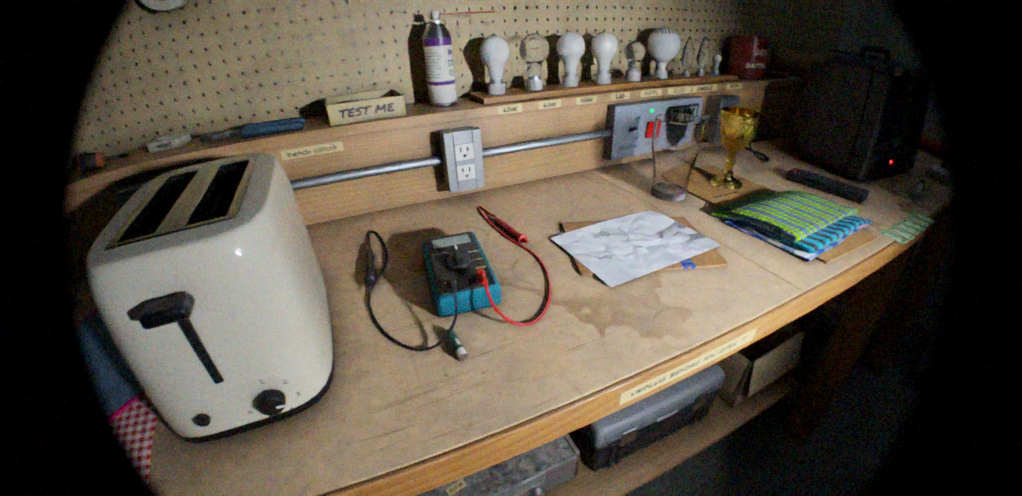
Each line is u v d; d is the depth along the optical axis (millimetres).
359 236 642
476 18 763
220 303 265
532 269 539
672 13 933
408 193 736
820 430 1165
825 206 605
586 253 562
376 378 380
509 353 404
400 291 505
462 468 321
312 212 679
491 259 565
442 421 335
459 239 551
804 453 1102
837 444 1107
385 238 633
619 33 901
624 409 876
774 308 446
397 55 740
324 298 444
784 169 854
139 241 254
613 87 832
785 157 929
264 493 273
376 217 704
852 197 692
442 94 719
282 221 325
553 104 767
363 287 516
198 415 286
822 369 1024
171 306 230
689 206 698
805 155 886
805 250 530
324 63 690
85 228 522
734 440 1179
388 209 733
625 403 382
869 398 1238
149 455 286
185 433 292
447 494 782
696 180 796
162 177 385
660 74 905
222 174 401
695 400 932
